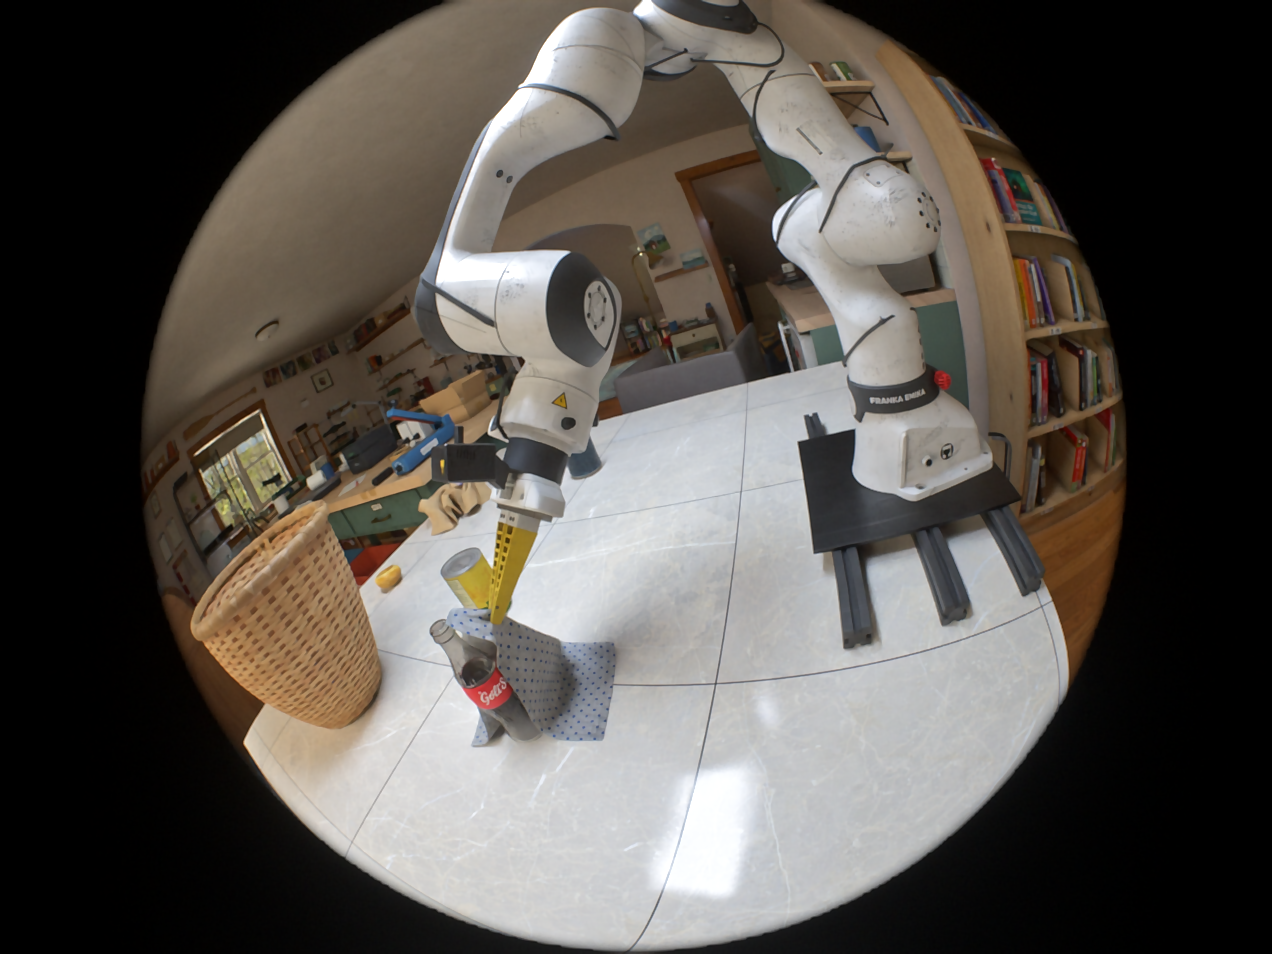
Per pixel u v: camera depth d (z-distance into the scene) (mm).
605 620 533
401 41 573
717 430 966
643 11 229
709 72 1761
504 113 276
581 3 780
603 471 993
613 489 887
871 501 481
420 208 2520
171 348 1154
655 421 1178
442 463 329
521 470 374
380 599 792
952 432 423
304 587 388
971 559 357
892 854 128
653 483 845
